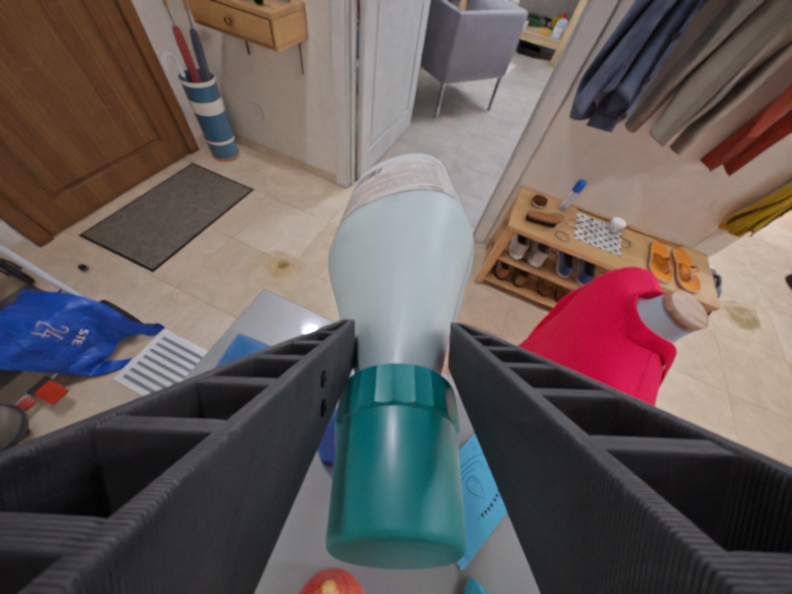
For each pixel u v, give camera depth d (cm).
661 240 136.5
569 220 136.9
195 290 144.0
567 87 111.4
